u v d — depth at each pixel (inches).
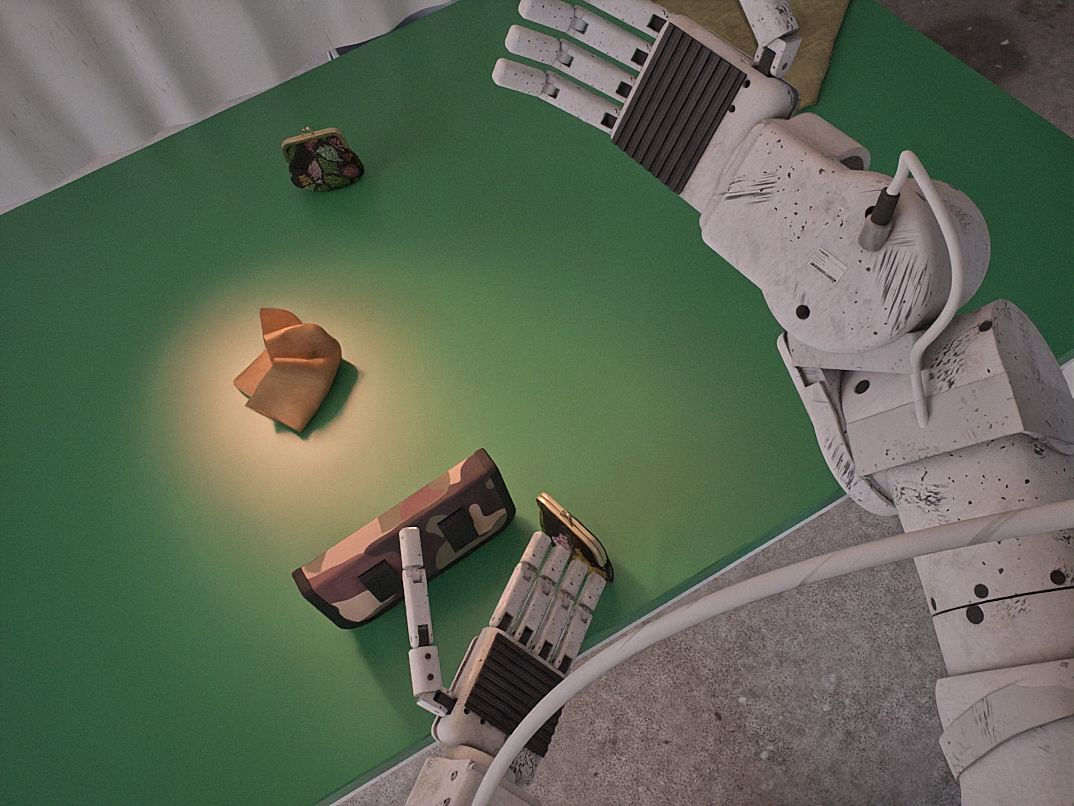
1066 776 12.69
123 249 42.08
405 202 40.82
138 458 35.35
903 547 6.48
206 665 30.22
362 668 29.31
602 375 34.04
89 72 42.30
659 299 35.57
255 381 35.55
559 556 27.14
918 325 16.45
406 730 28.01
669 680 58.28
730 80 17.75
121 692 30.17
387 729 28.12
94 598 32.27
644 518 30.62
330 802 27.87
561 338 35.29
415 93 44.95
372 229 40.21
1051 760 12.85
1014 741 13.26
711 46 18.19
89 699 30.21
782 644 58.39
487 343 35.73
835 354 16.28
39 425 37.06
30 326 40.28
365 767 27.60
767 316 34.33
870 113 39.28
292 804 27.35
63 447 36.24
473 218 39.60
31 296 41.32
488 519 29.75
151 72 43.84
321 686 29.20
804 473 30.59
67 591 32.60
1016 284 33.35
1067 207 34.89
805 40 42.30
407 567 25.11
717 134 18.31
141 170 45.04
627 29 45.07
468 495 27.89
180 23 43.01
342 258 39.53
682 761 55.53
